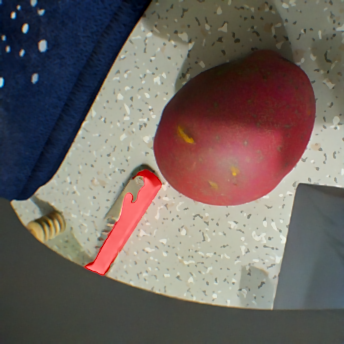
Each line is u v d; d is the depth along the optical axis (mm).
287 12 245
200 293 331
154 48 287
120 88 307
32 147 299
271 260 297
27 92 277
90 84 284
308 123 219
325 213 104
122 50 298
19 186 321
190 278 331
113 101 313
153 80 294
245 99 206
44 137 296
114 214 327
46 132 294
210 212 306
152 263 343
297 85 213
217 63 272
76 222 366
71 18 247
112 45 269
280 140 210
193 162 214
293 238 126
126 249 350
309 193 116
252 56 219
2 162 308
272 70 211
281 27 249
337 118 251
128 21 260
